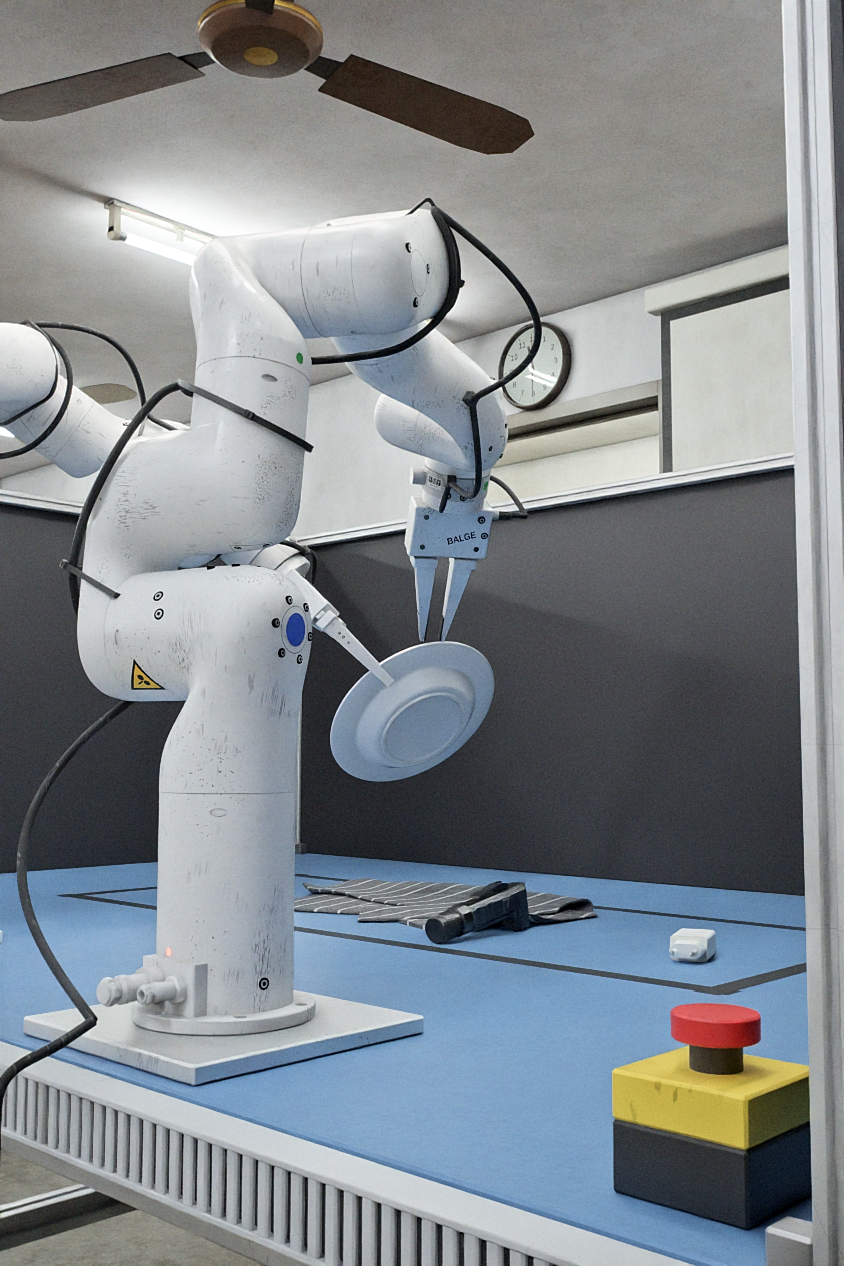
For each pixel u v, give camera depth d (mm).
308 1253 598
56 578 2111
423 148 3116
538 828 2041
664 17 2554
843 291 476
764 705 1779
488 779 2120
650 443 5968
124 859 2172
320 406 5109
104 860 2144
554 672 2040
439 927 1281
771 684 1774
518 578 2105
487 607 2148
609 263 3849
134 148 3118
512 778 2085
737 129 3015
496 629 2131
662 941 1307
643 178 3276
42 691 2079
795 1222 478
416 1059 805
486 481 1414
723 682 1827
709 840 1825
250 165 3208
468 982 1073
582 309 4211
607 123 2989
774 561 1784
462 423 1228
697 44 2652
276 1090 730
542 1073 770
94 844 2132
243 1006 834
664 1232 515
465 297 4142
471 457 1272
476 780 2139
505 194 3373
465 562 1471
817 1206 459
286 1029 834
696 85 2816
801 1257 463
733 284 3621
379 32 2611
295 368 912
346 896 1663
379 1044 846
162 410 5528
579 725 1998
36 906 1585
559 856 2008
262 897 847
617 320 4108
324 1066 786
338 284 950
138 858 2193
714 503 1857
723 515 1845
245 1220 631
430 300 1008
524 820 2062
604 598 1982
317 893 1739
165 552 933
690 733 1859
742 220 3533
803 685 477
